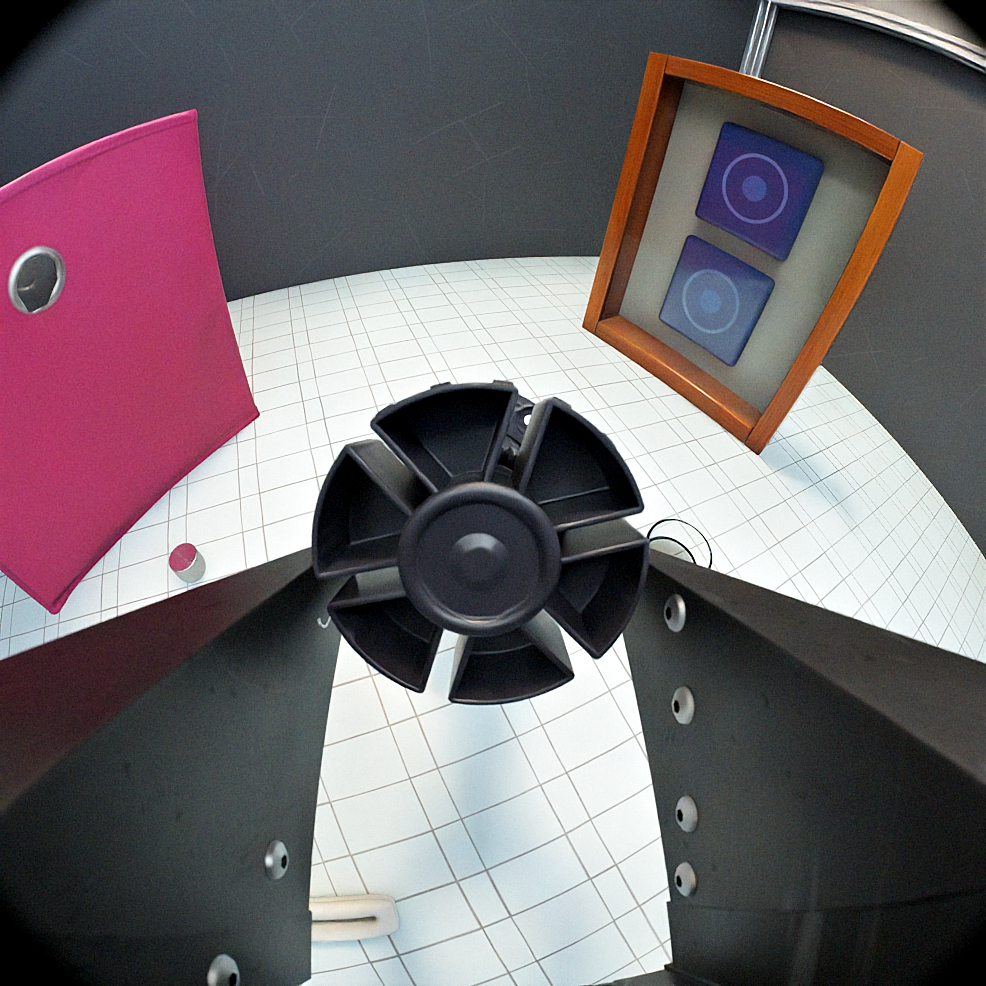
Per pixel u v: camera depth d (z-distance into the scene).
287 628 0.059
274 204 0.439
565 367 0.476
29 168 0.203
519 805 0.214
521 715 0.249
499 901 0.176
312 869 0.172
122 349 0.214
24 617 0.210
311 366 0.430
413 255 0.591
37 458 0.178
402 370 0.439
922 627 0.312
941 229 0.331
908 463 0.488
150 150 0.153
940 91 0.209
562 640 0.089
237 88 0.297
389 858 0.185
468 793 0.216
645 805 0.218
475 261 0.637
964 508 0.419
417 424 0.086
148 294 0.212
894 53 0.230
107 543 0.261
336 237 0.516
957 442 0.414
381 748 0.226
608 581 0.090
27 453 0.169
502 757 0.232
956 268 0.335
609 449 0.070
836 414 0.522
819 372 0.595
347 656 0.258
